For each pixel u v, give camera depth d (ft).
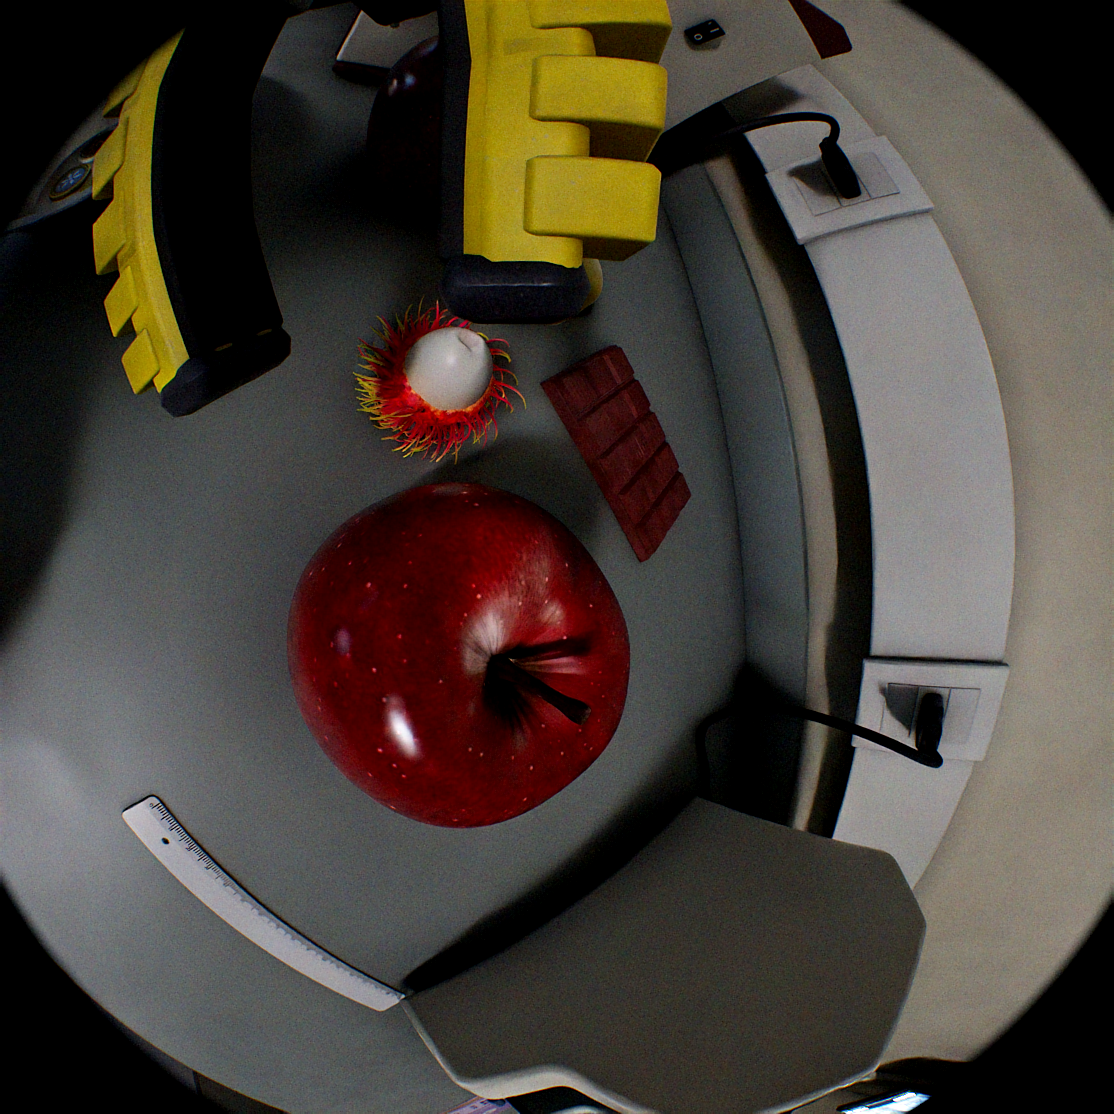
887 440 0.585
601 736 0.215
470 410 0.375
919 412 0.513
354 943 0.290
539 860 0.516
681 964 0.343
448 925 0.391
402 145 0.230
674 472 0.724
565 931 0.446
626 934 0.426
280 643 0.308
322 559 0.180
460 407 0.359
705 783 0.874
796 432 0.873
